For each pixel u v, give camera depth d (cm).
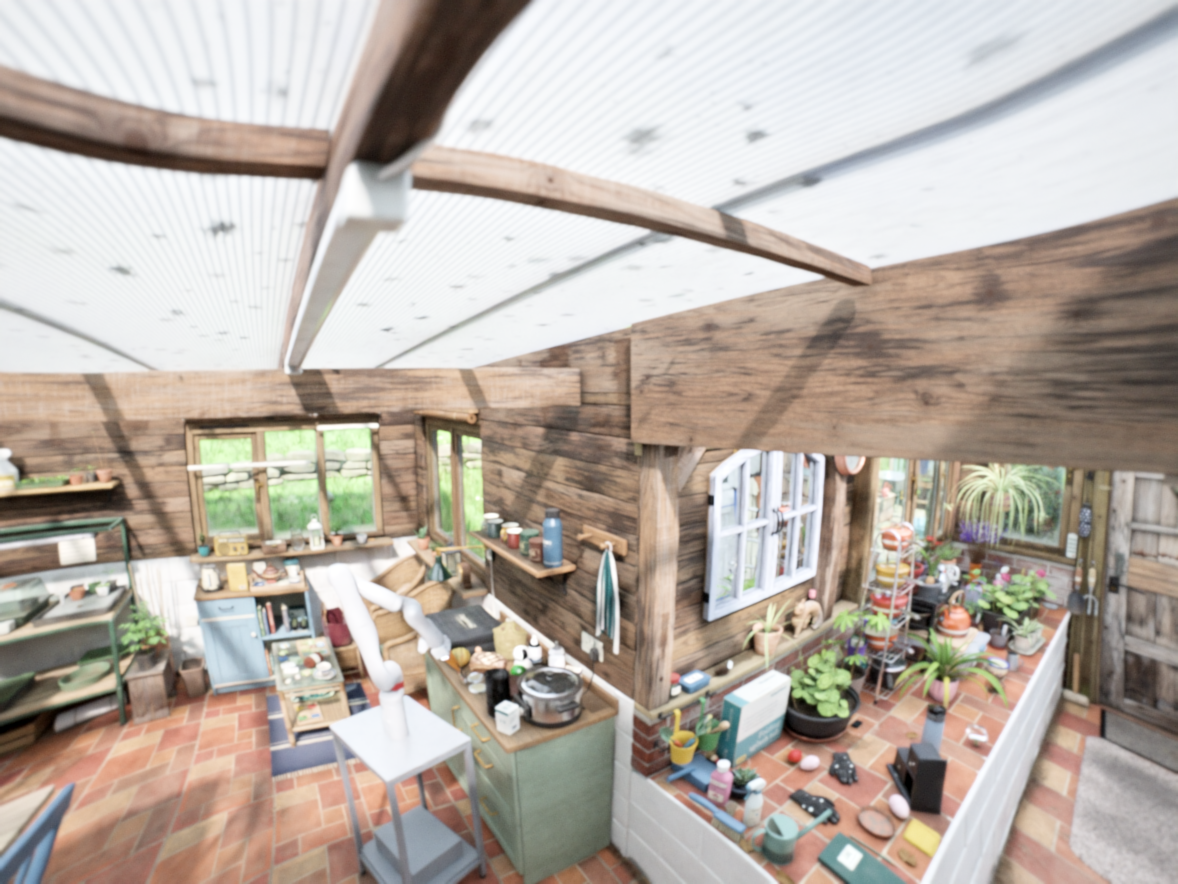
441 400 179.9
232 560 343.1
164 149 37.0
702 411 152.6
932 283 92.4
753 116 48.2
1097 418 68.2
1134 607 263.1
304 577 356.5
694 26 34.3
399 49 22.2
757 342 134.5
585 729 189.7
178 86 35.1
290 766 240.9
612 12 32.9
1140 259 63.9
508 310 150.2
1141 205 64.0
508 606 282.6
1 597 264.3
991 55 34.8
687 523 198.5
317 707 284.3
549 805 182.1
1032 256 74.7
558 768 183.6
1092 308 68.2
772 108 46.2
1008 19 31.6
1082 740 246.1
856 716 207.5
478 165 54.2
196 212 59.4
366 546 387.5
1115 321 66.1
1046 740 245.0
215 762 236.6
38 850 126.7
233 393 142.1
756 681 200.1
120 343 140.7
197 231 65.8
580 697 188.9
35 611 251.2
